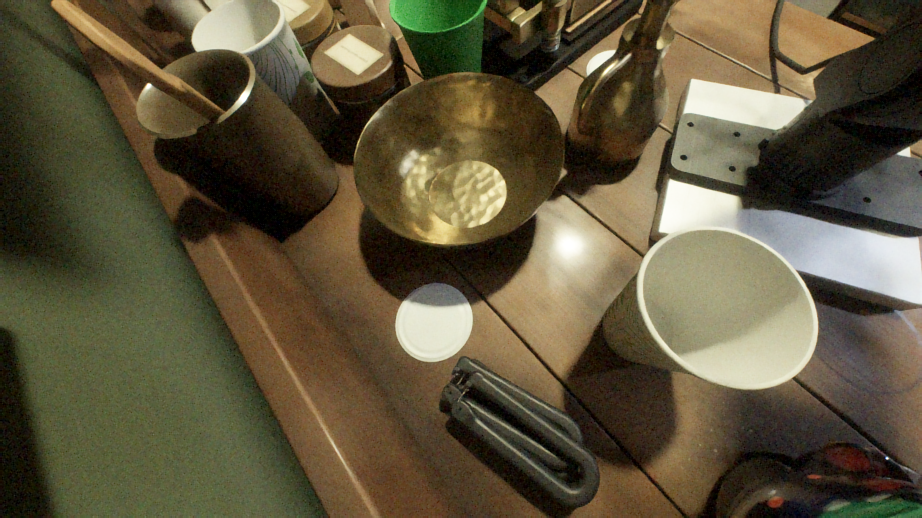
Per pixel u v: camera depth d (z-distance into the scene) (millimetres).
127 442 102
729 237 158
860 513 124
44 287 116
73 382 102
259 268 217
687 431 218
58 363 102
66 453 88
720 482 206
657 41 211
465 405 208
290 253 296
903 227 234
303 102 300
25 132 165
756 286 164
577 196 293
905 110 156
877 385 219
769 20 358
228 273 186
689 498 204
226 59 227
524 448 203
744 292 172
